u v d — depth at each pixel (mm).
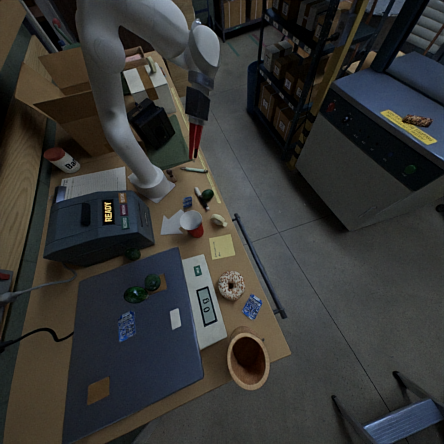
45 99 770
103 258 601
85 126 786
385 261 1388
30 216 715
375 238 1474
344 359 1148
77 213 540
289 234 1555
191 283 523
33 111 880
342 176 1287
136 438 853
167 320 467
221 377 453
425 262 1365
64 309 569
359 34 1249
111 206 555
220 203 702
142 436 887
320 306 1281
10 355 529
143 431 902
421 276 1325
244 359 454
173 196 742
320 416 1051
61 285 606
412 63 1143
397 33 1009
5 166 651
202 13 3393
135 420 438
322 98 1326
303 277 1378
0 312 473
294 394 1096
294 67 1716
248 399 1103
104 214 534
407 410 901
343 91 1109
